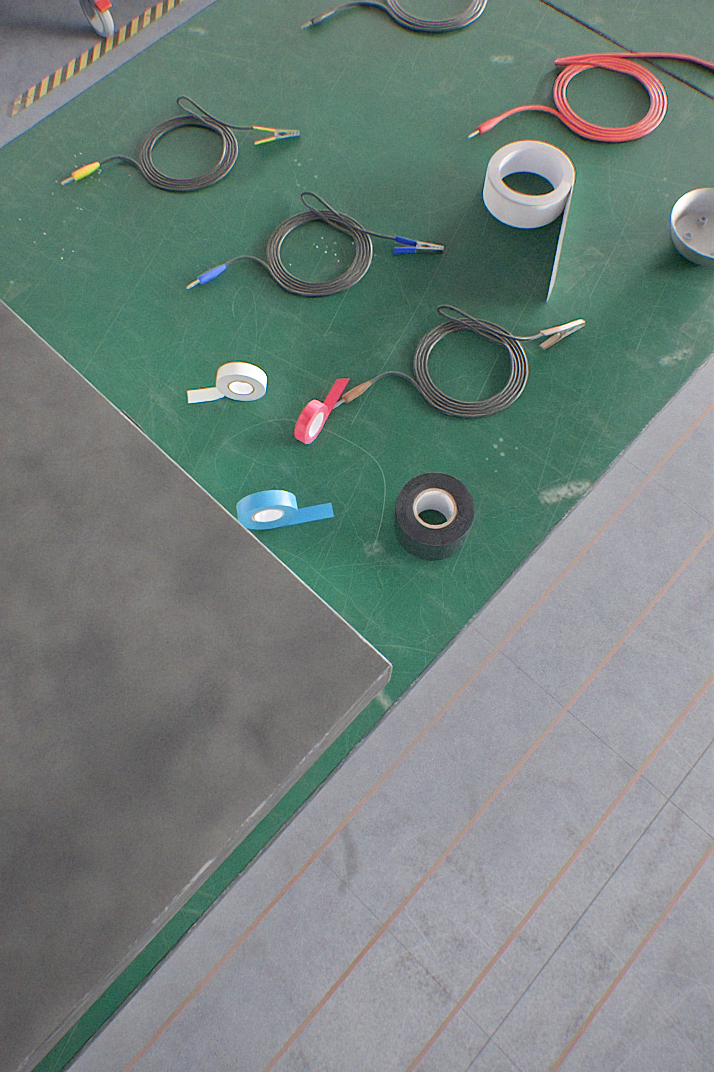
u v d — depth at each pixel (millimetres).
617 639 1498
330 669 455
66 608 473
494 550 731
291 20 1015
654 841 1361
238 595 474
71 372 537
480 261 860
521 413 786
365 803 1394
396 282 851
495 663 1485
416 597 715
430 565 726
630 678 1469
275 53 992
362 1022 1266
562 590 1537
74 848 421
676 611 1516
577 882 1339
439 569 725
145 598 474
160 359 819
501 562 726
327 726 443
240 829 424
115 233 885
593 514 1597
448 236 874
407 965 1296
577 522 1591
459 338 822
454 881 1343
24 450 515
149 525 492
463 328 822
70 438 517
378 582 721
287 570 479
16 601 475
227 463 771
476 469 763
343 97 960
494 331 791
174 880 414
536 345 816
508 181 903
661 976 1283
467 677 1476
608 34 993
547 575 1549
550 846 1361
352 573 725
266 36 1004
